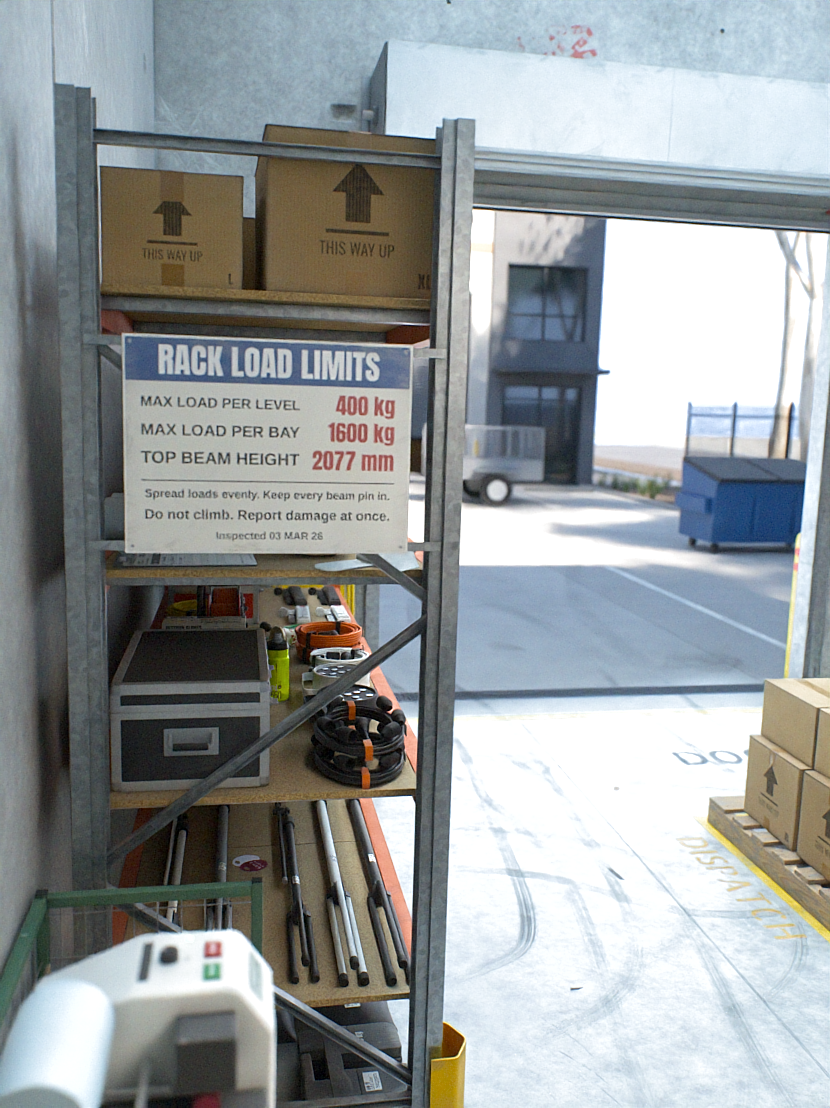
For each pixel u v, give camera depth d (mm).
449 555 2156
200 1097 1261
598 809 4541
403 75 4586
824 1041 2898
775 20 5412
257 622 3987
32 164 2059
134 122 4014
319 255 2122
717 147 4912
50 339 2258
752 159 4955
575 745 5402
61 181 1899
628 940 3420
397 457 2097
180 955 1375
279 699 2955
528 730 5629
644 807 4580
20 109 1946
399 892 2901
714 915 3610
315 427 2055
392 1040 2694
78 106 1896
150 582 2204
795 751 3950
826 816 3658
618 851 4112
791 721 3979
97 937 2156
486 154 4842
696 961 3302
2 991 1715
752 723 5885
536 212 5270
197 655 2494
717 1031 2930
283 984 2424
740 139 4928
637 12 5268
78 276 1930
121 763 2239
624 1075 2723
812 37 5465
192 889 2094
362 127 5095
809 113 4972
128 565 2161
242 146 2013
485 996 3069
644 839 4236
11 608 1880
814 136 4996
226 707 2261
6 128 1831
